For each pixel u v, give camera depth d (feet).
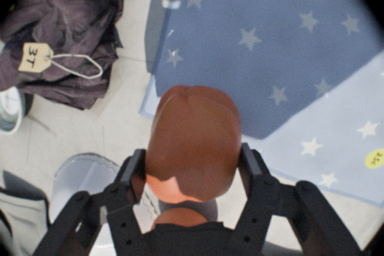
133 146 0.678
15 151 0.869
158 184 0.405
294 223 0.315
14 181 0.952
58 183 0.739
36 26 0.522
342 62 0.450
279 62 0.490
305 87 0.491
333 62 0.456
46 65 0.490
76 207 0.303
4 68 0.482
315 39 0.451
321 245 0.233
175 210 0.640
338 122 0.494
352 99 0.467
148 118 0.632
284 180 0.583
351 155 0.509
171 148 0.359
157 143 0.374
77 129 0.719
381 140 0.473
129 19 0.551
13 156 0.886
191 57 0.540
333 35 0.437
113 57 0.551
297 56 0.474
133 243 0.228
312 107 0.501
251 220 0.249
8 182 0.977
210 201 0.669
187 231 0.260
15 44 0.528
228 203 0.654
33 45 0.501
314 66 0.471
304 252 0.277
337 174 0.533
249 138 0.567
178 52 0.543
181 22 0.516
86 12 0.461
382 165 0.491
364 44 0.422
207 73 0.543
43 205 0.882
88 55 0.506
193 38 0.523
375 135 0.474
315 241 0.248
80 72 0.584
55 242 0.246
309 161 0.544
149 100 0.606
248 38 0.491
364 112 0.467
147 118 0.633
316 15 0.434
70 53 0.491
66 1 0.407
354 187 0.530
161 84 0.582
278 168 0.571
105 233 0.655
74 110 0.696
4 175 0.969
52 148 0.786
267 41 0.482
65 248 0.250
